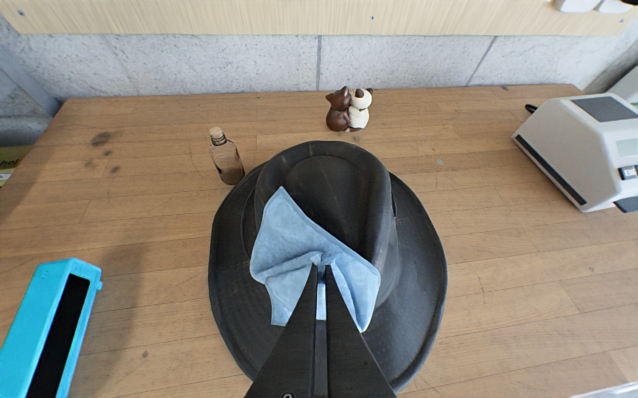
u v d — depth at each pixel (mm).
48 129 435
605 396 948
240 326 272
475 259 341
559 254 353
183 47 454
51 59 439
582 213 399
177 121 468
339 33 456
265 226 239
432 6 441
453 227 369
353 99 434
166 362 253
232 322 273
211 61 482
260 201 245
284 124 482
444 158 454
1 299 277
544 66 606
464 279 323
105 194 365
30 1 358
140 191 371
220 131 314
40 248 312
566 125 395
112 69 468
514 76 618
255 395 68
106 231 331
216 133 312
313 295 122
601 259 353
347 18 437
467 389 255
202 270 309
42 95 457
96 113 467
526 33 509
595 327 298
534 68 607
